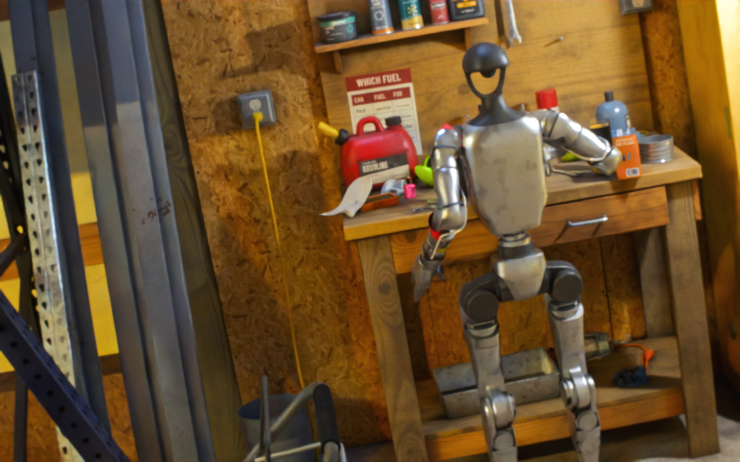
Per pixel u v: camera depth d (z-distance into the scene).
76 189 4.732
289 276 4.658
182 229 4.625
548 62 4.494
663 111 4.568
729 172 4.196
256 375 4.729
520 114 3.714
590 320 4.716
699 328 4.112
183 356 4.059
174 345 4.040
